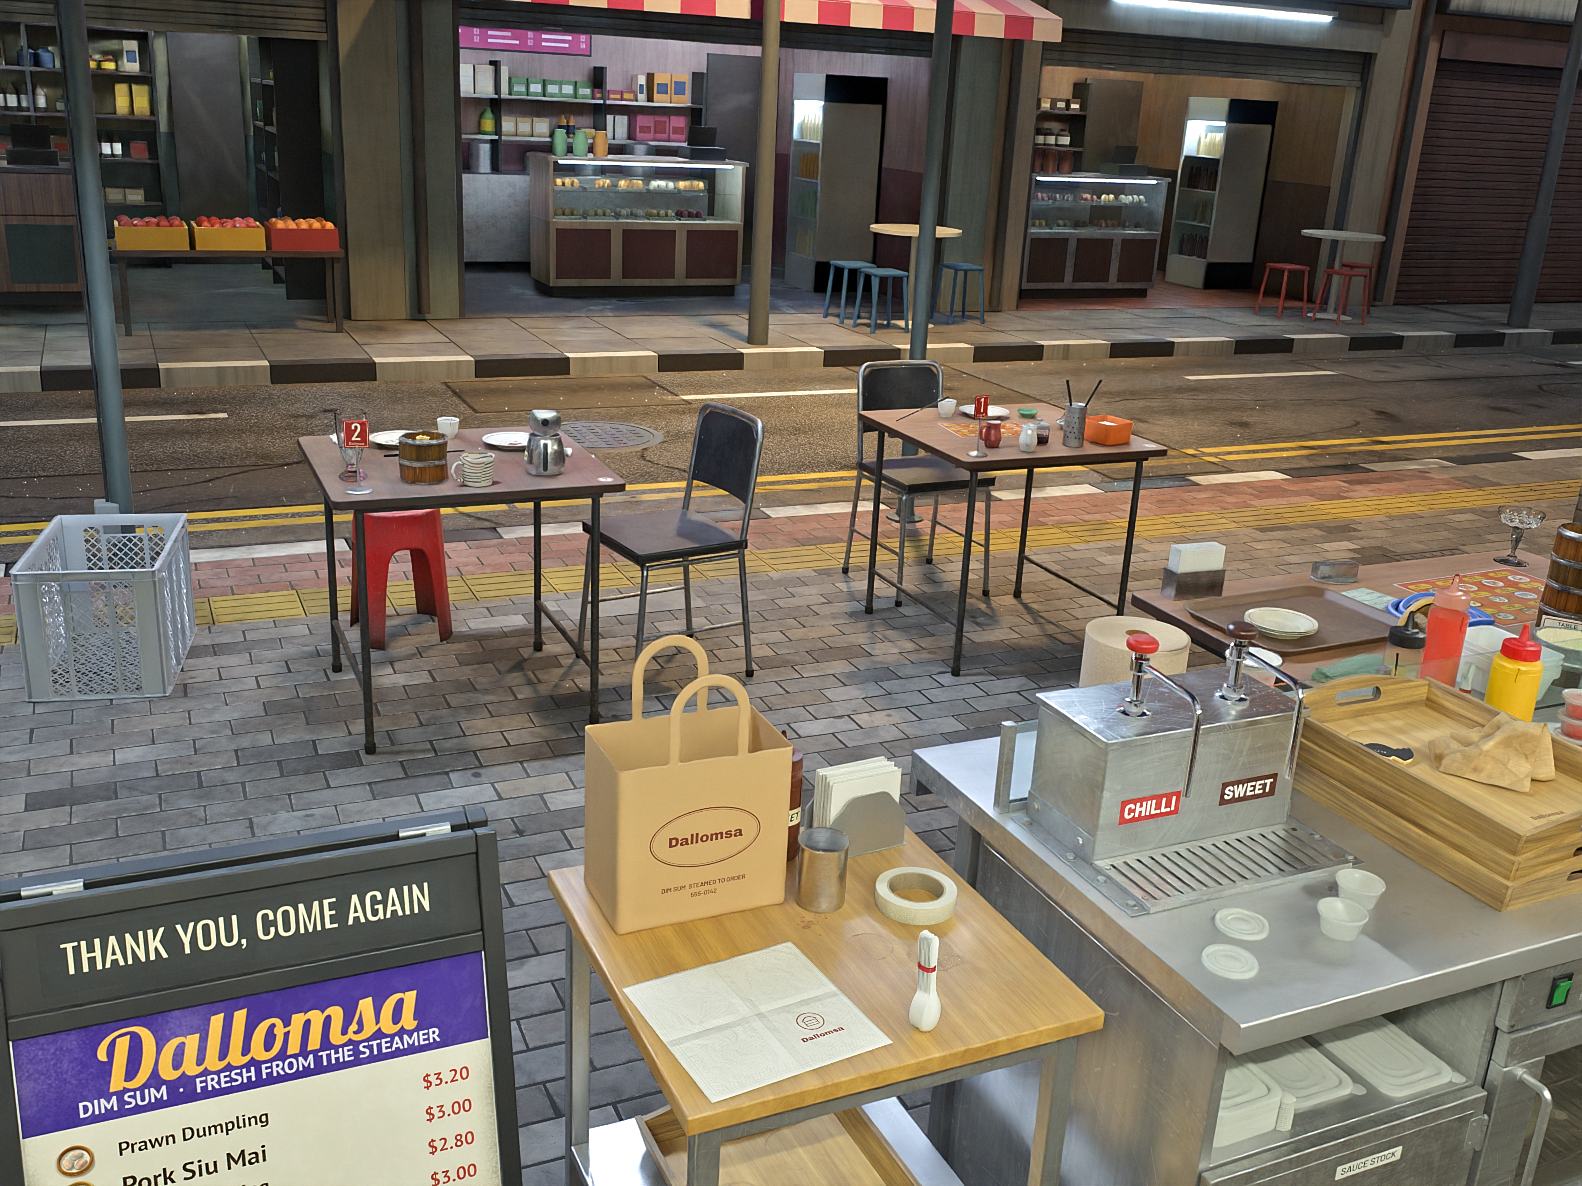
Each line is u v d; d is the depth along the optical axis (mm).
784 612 5367
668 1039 1699
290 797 3821
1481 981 1798
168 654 4407
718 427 4753
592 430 7949
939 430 4953
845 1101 1694
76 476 6582
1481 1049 1917
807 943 1907
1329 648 3025
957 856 2221
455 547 5899
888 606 5492
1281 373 10948
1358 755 2082
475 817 1793
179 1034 1632
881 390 5681
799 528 6411
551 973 3126
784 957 1871
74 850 3508
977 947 1919
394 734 4212
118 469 5161
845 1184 2099
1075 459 4719
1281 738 2031
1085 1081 1946
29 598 4201
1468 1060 1937
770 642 5071
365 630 3959
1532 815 1988
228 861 1673
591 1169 2114
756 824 1939
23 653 4244
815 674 4813
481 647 4891
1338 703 2278
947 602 5566
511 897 3411
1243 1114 1784
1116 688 2065
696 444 4826
